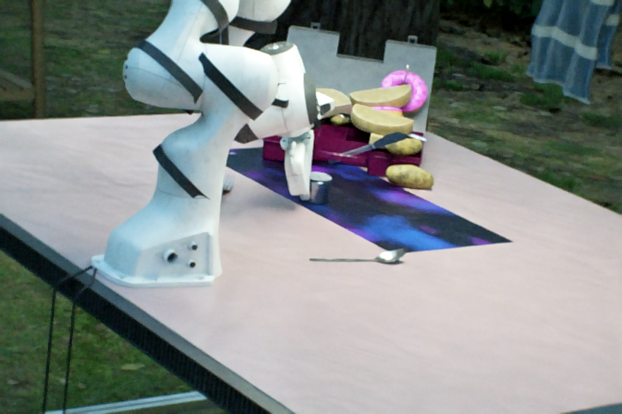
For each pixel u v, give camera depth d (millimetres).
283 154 3880
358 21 6037
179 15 3023
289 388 2676
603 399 2790
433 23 6091
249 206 3545
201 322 2895
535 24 5523
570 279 3354
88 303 3004
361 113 3921
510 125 8607
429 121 8475
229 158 3865
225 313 2949
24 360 5067
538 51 5496
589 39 5313
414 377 2782
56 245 3170
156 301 2962
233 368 2724
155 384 5022
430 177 3814
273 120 3387
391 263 3312
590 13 5299
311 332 2915
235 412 2664
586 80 5337
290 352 2818
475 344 2956
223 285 3080
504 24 11074
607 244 3605
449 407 2683
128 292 2986
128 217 3378
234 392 2663
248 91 3012
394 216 3604
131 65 2996
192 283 3052
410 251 3395
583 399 2780
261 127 3391
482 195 3838
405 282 3217
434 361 2859
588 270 3422
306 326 2939
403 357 2859
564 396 2782
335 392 2684
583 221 3744
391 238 3459
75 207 3396
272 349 2820
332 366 2783
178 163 3036
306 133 3588
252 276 3144
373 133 3894
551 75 5469
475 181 3941
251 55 3028
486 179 3969
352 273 3229
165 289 3023
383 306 3080
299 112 3386
